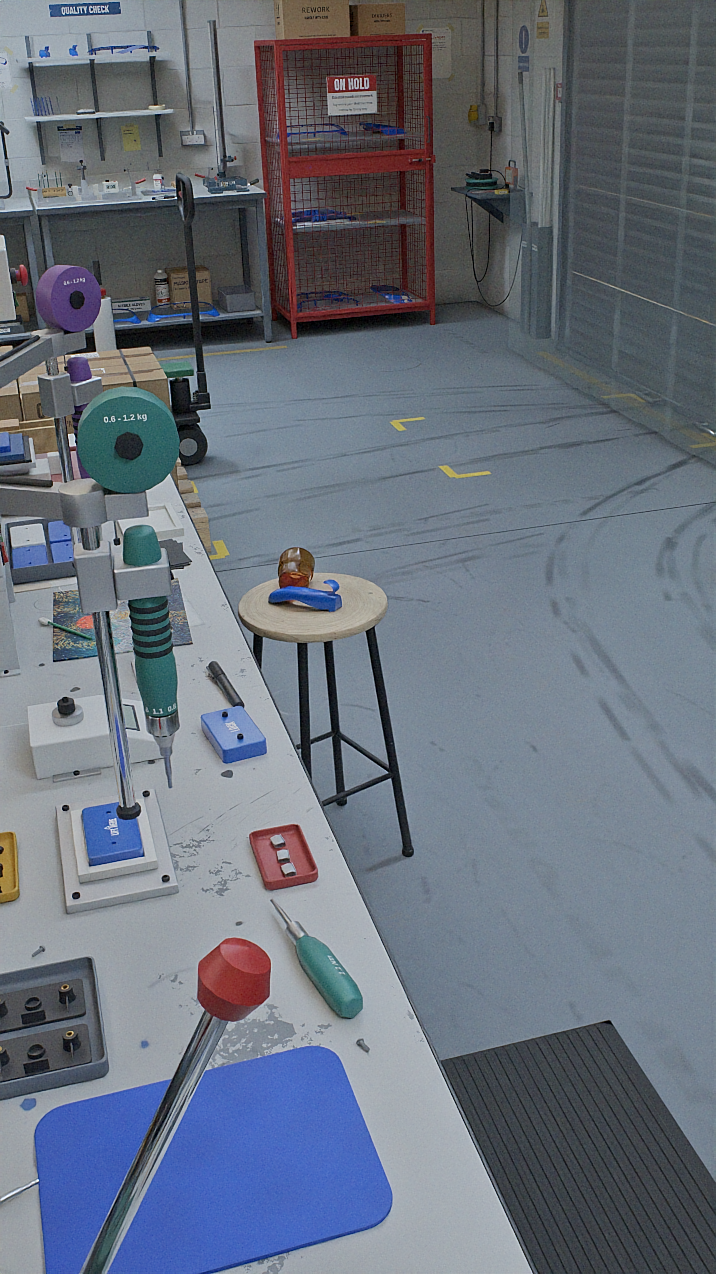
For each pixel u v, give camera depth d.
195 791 1.530
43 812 1.500
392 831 2.990
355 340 7.745
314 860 1.371
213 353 7.573
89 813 1.435
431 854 2.901
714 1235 1.951
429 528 4.788
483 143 8.172
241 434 6.011
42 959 1.259
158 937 1.283
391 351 7.444
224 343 7.810
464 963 2.558
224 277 8.209
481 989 2.487
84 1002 1.188
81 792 1.537
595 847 2.900
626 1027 2.376
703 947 2.573
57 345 1.617
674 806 3.039
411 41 7.283
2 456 2.462
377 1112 1.064
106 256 7.955
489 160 8.118
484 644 3.874
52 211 7.086
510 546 4.592
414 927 2.667
